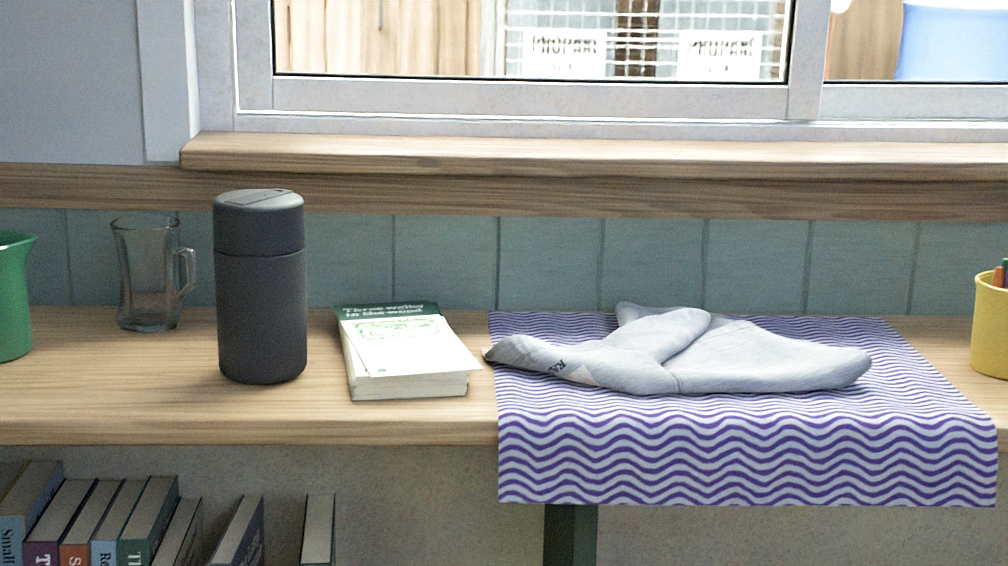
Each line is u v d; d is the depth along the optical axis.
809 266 1.441
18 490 1.371
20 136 1.370
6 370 1.219
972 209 1.427
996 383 1.252
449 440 1.135
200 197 1.388
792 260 1.436
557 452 1.130
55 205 1.385
